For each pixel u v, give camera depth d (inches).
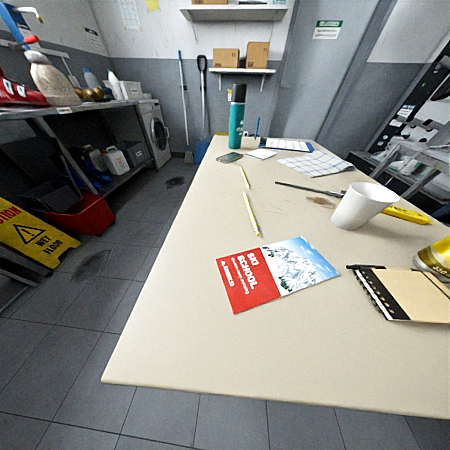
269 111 81.24
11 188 44.14
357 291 8.77
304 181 19.50
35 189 40.82
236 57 60.99
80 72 59.92
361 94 72.44
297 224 13.11
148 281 8.93
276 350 6.68
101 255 43.31
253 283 8.89
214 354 6.53
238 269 9.56
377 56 63.37
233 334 7.09
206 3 52.22
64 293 35.16
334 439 21.18
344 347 6.82
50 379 24.84
